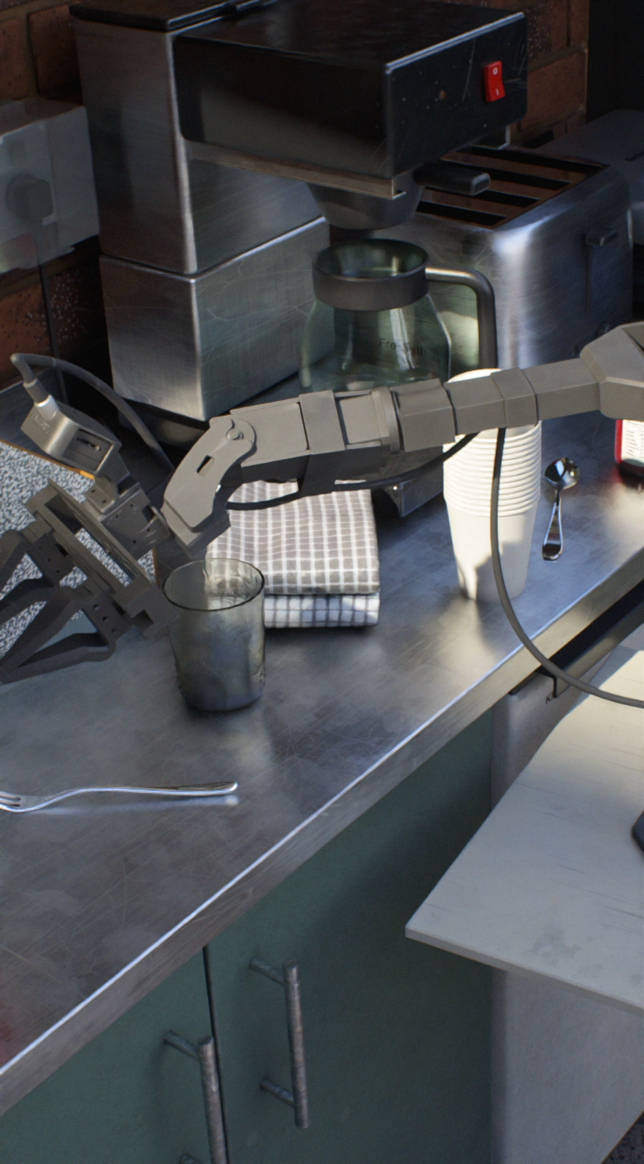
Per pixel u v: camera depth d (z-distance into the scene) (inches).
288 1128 57.17
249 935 51.99
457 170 60.52
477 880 53.69
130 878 47.97
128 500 43.64
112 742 53.47
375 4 62.62
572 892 53.00
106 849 49.09
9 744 53.65
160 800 50.88
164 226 64.64
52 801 50.78
